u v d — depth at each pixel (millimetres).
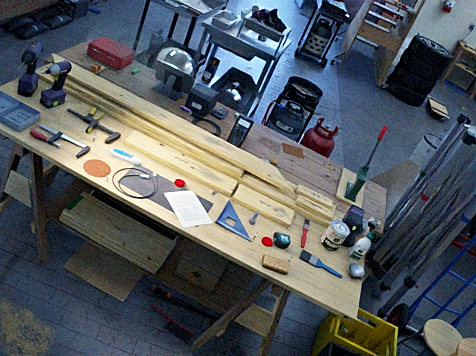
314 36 6461
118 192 1989
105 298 2480
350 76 6857
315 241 2224
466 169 2513
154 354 2328
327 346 2444
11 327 2137
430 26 8750
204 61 4928
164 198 2068
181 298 2674
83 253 2645
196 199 2142
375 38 6510
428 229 2756
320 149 4086
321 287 1993
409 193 2823
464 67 8541
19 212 2700
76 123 2250
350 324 2756
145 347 2340
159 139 2384
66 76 2429
